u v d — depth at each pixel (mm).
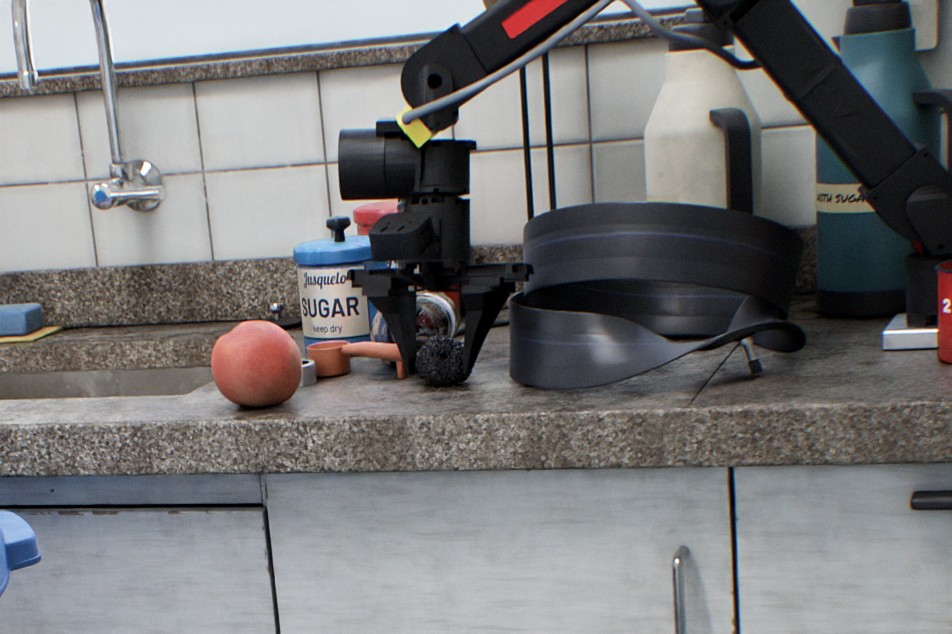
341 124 2208
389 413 1708
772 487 1638
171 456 1781
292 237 2267
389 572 1780
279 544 1810
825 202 1905
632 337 1689
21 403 1932
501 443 1669
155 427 1777
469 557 1749
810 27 1681
